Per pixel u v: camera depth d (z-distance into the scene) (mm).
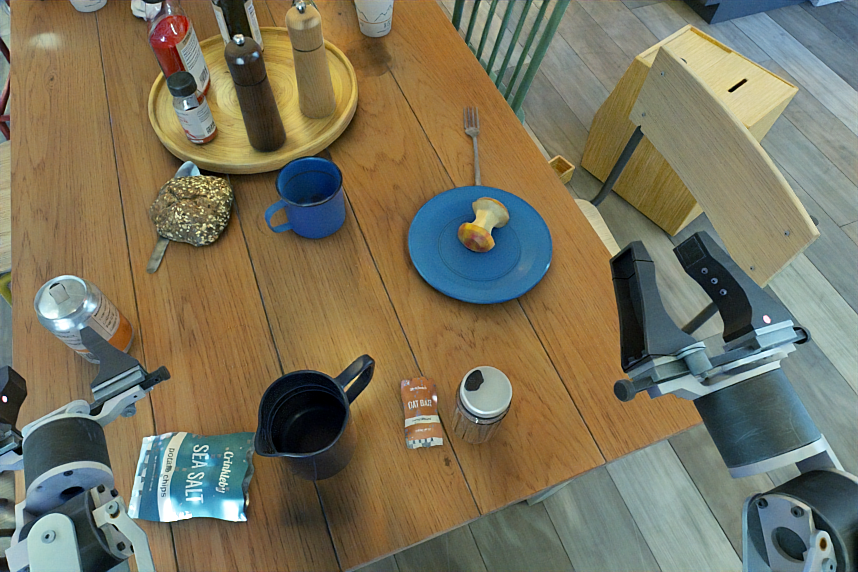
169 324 710
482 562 1233
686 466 1345
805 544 300
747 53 2171
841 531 289
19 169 844
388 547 579
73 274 748
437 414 646
